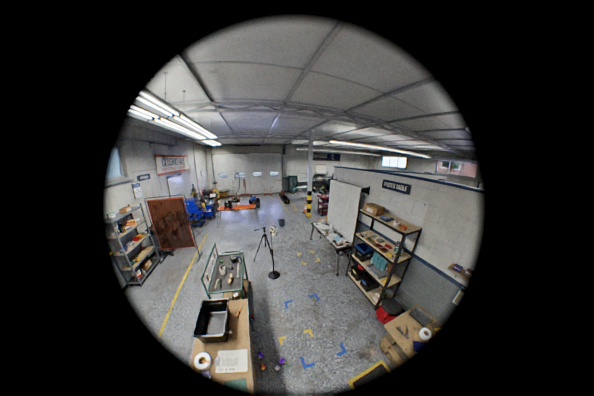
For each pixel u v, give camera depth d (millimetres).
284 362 1445
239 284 1823
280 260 3602
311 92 2215
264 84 1921
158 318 1751
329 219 4167
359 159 12372
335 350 1602
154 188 3653
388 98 2083
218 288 1720
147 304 1931
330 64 1395
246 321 1403
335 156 11576
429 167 7462
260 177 10422
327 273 3151
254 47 1097
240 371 900
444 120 2389
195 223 5197
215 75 1515
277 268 3316
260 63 1381
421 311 1572
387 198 2393
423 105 2010
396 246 2063
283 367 1403
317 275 3099
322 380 1238
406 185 1965
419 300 1743
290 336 1830
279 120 4063
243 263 2341
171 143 4602
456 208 1306
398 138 5468
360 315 2107
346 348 1612
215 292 1632
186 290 2456
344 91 2084
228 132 5425
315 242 4434
